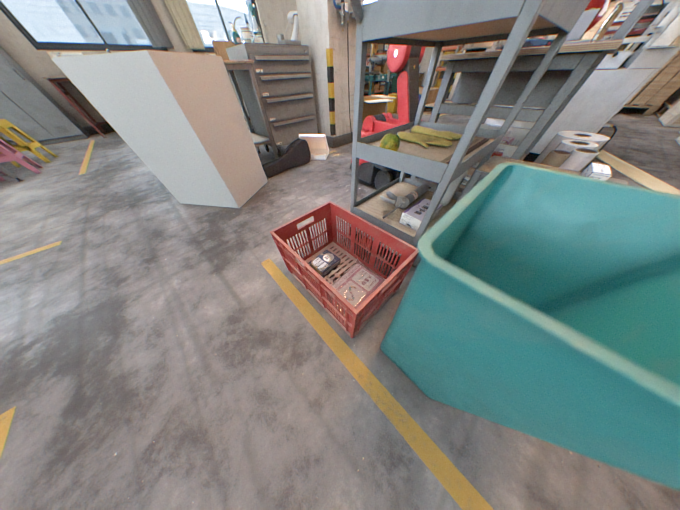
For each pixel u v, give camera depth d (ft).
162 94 2.710
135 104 2.900
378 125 4.227
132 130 3.276
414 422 1.643
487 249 1.439
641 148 6.370
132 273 3.033
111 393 1.874
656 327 0.736
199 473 1.475
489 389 0.815
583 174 1.835
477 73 2.870
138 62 2.451
